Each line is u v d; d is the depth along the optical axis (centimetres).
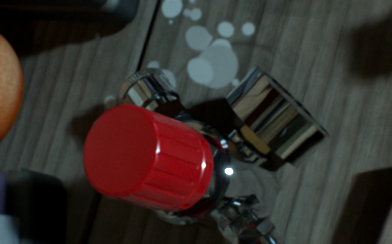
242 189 23.2
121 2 30.3
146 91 26.7
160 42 31.1
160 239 28.5
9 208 29.1
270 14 28.2
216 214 22.7
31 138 34.2
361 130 24.8
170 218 23.0
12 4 32.7
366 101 25.0
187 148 20.6
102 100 32.2
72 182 32.0
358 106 25.1
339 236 24.3
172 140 19.9
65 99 33.6
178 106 26.4
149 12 32.1
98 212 30.7
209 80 29.0
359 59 25.5
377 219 23.7
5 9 34.4
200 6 30.3
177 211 22.1
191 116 26.3
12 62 32.0
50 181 30.6
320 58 26.4
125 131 19.9
